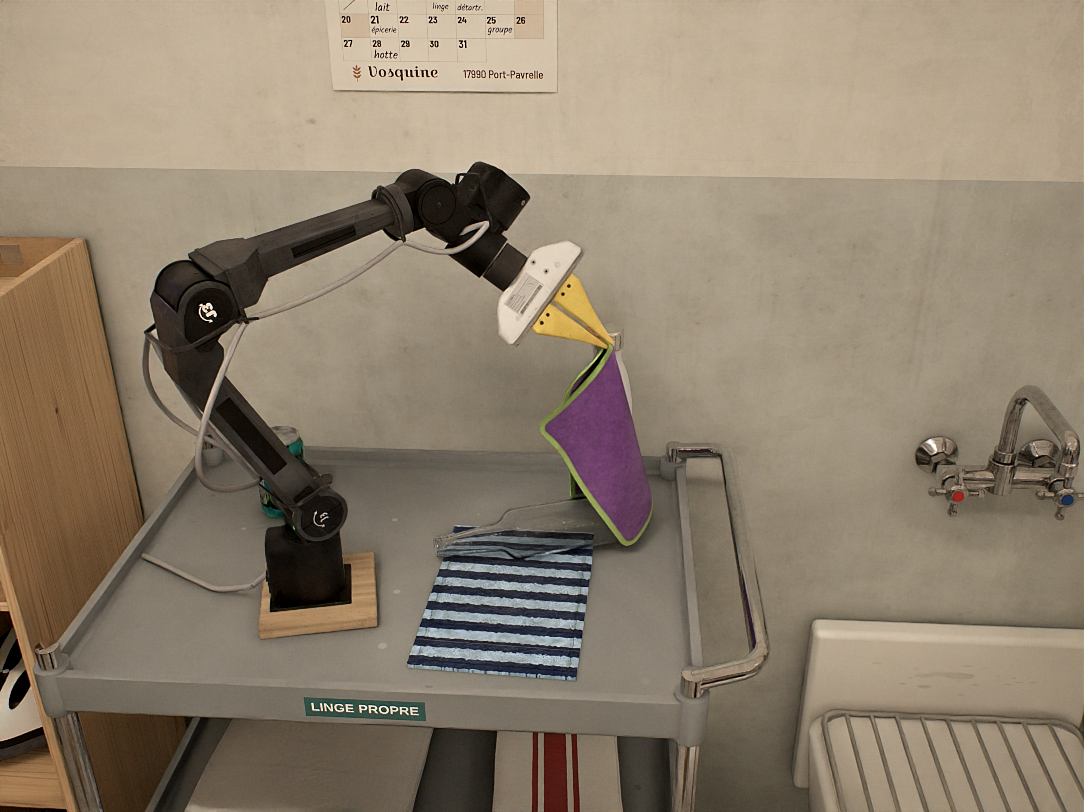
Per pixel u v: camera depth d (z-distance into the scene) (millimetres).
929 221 1452
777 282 1506
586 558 1365
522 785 1458
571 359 1580
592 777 1472
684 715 1106
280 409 1651
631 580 1329
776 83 1384
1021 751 1772
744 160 1431
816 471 1639
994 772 1652
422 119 1435
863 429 1601
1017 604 1725
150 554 1382
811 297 1512
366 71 1406
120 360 1631
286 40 1400
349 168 1472
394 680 1166
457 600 1287
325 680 1167
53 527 1466
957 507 1651
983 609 1734
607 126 1423
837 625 1737
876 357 1547
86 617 1234
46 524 1447
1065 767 1758
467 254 1205
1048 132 1389
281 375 1624
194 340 1038
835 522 1678
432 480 1547
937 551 1690
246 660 1196
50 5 1399
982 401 1568
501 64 1391
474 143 1445
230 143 1467
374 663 1191
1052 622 1737
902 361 1547
